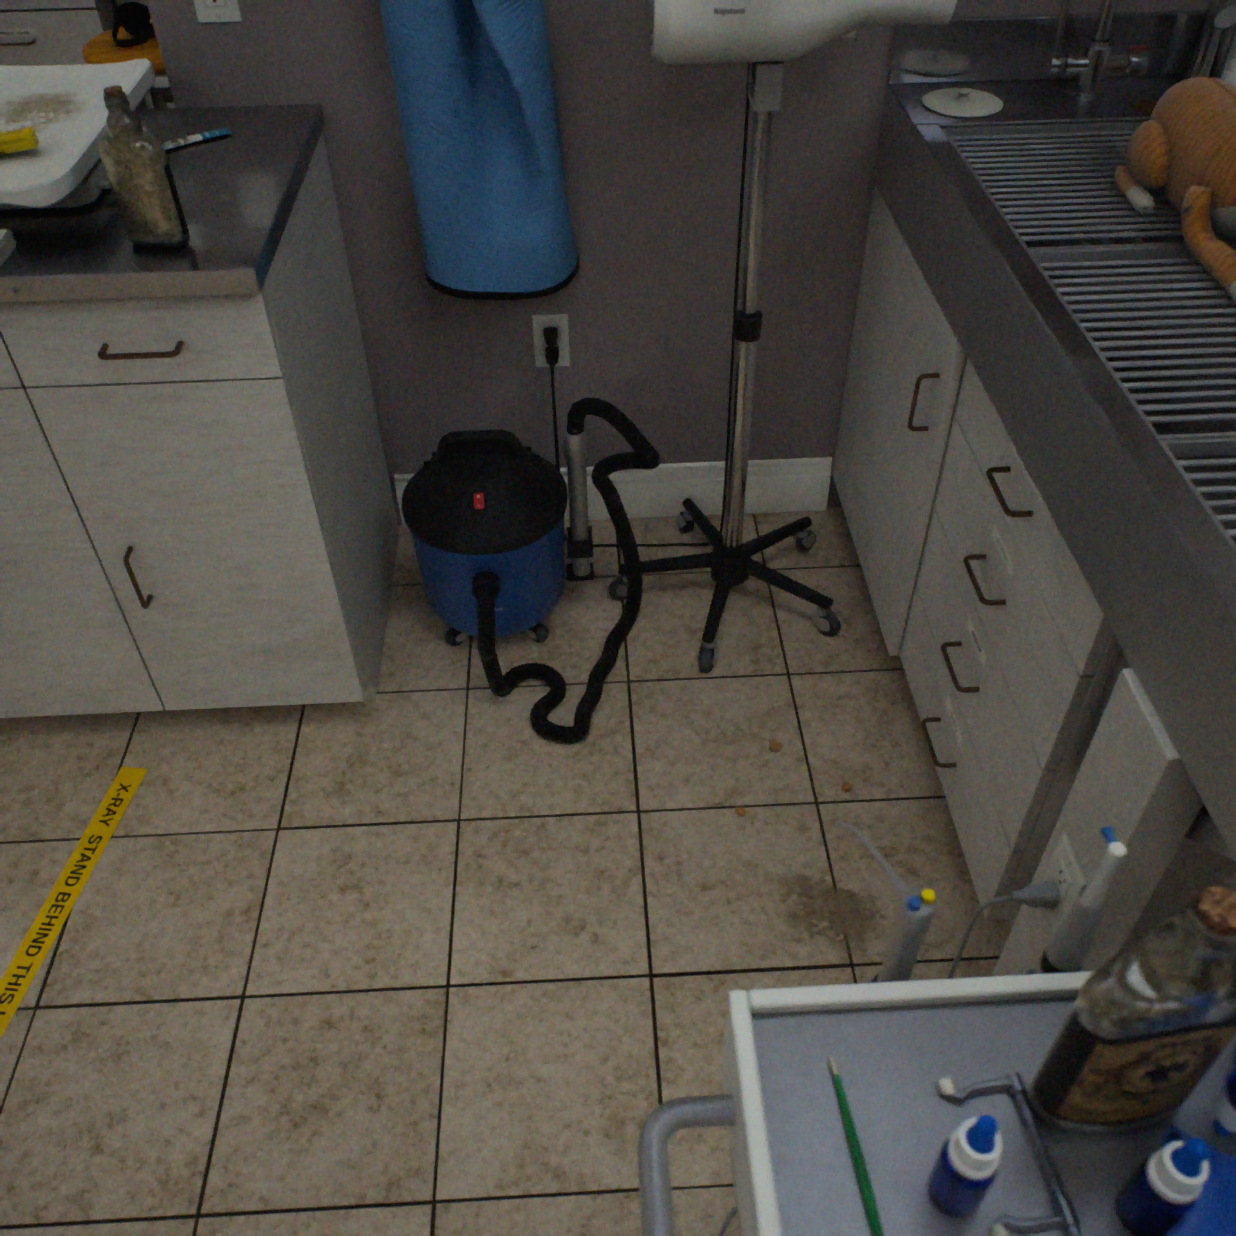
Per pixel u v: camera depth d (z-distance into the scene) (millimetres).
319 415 1789
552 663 2213
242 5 1796
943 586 1799
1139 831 1136
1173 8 1869
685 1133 1552
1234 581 989
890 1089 644
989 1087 638
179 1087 1608
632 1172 1516
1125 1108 594
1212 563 1007
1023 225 1533
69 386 1577
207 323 1519
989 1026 671
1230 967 513
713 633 2143
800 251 2131
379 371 2262
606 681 2176
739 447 2079
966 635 1699
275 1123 1569
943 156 1687
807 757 2034
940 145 1718
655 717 2107
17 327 1509
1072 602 1322
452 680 2182
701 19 1512
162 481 1692
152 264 1460
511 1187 1504
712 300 2192
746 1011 667
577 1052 1638
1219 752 988
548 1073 1616
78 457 1655
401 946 1766
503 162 1907
